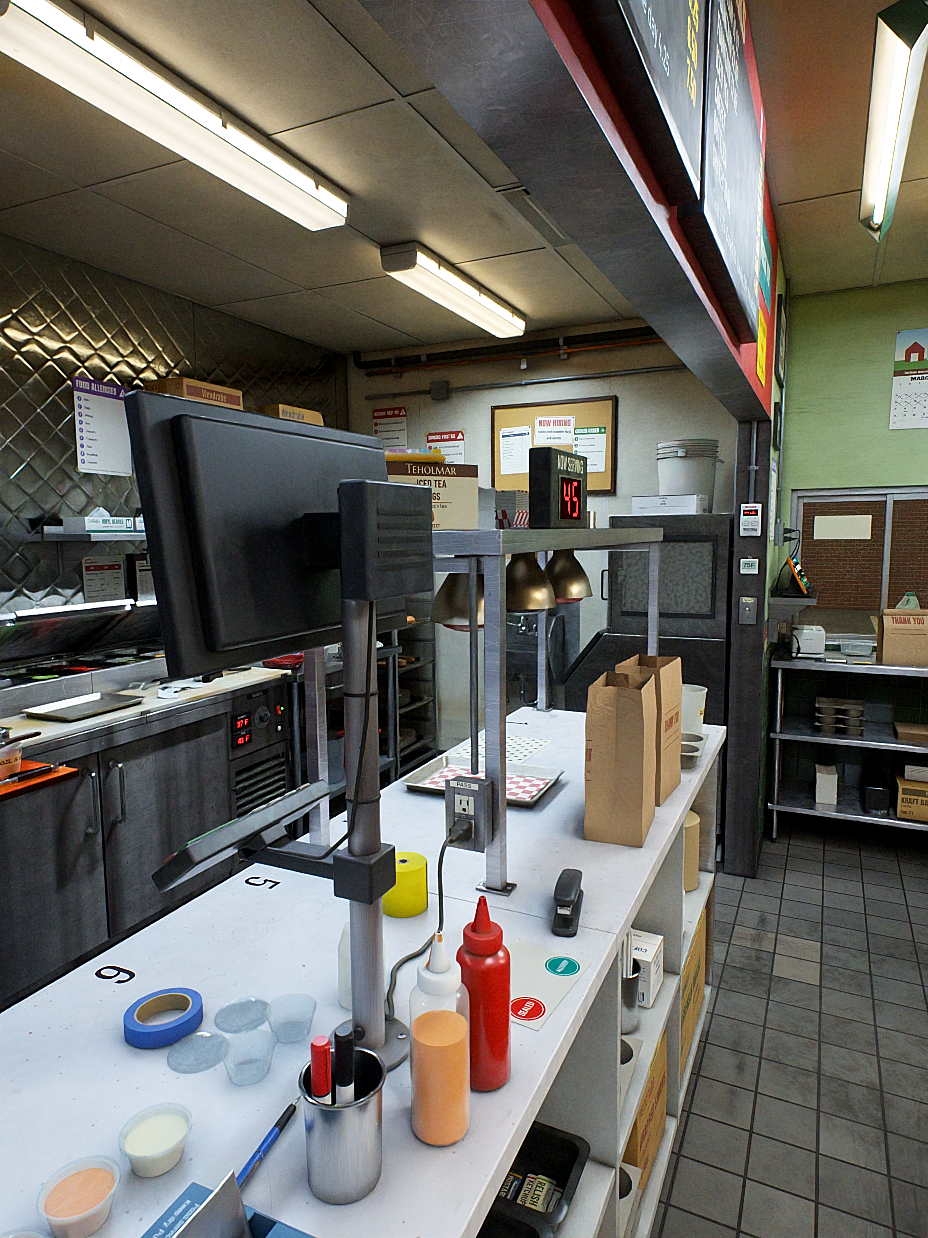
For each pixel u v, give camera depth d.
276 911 1.229
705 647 3.497
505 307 3.914
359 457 0.948
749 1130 2.025
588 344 4.379
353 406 5.090
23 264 3.065
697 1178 1.879
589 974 1.047
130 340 3.531
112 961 1.094
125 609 3.126
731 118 1.469
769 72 1.988
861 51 1.911
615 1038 1.271
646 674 1.586
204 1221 0.578
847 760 4.034
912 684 3.869
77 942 2.551
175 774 2.900
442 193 2.657
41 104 2.103
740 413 3.015
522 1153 1.305
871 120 2.035
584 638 4.578
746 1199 1.822
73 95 2.060
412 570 0.833
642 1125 1.641
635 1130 1.607
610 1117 1.291
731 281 1.596
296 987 1.025
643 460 4.316
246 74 1.967
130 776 2.713
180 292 3.720
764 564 3.285
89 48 1.747
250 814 0.920
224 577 0.719
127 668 3.084
